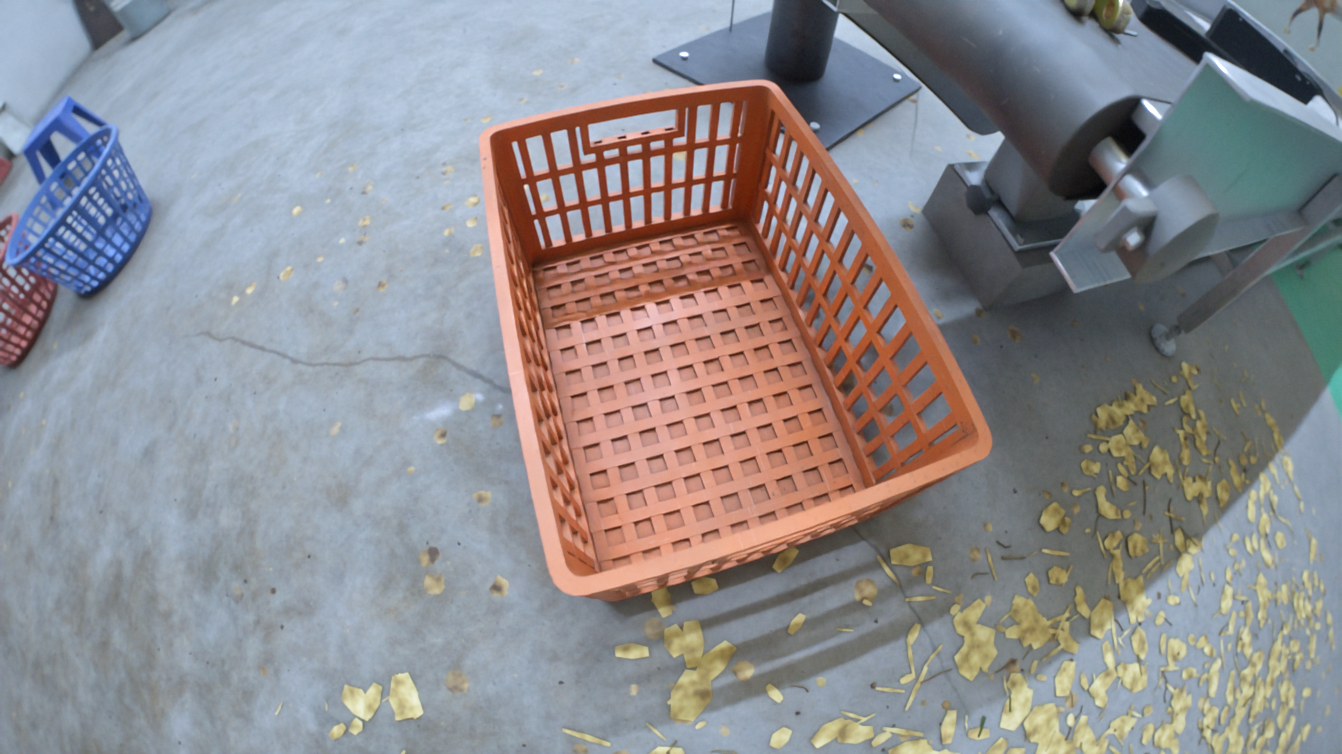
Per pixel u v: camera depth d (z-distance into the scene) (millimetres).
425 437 640
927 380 679
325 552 572
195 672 482
